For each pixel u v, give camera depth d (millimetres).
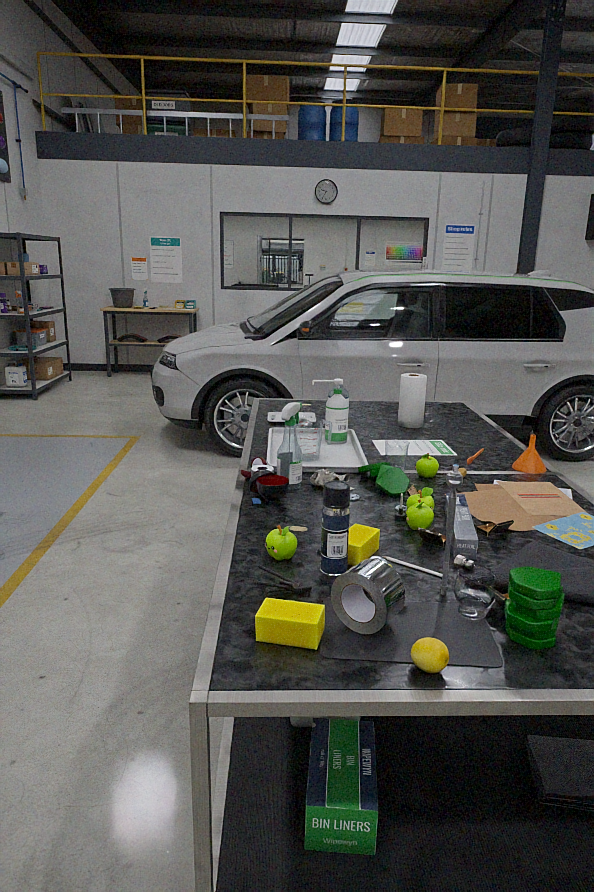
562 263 8548
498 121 15849
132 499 4085
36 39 7850
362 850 1310
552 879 1270
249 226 13082
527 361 4850
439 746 1614
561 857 1319
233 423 4957
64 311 7679
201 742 1042
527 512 1837
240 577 1426
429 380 4877
